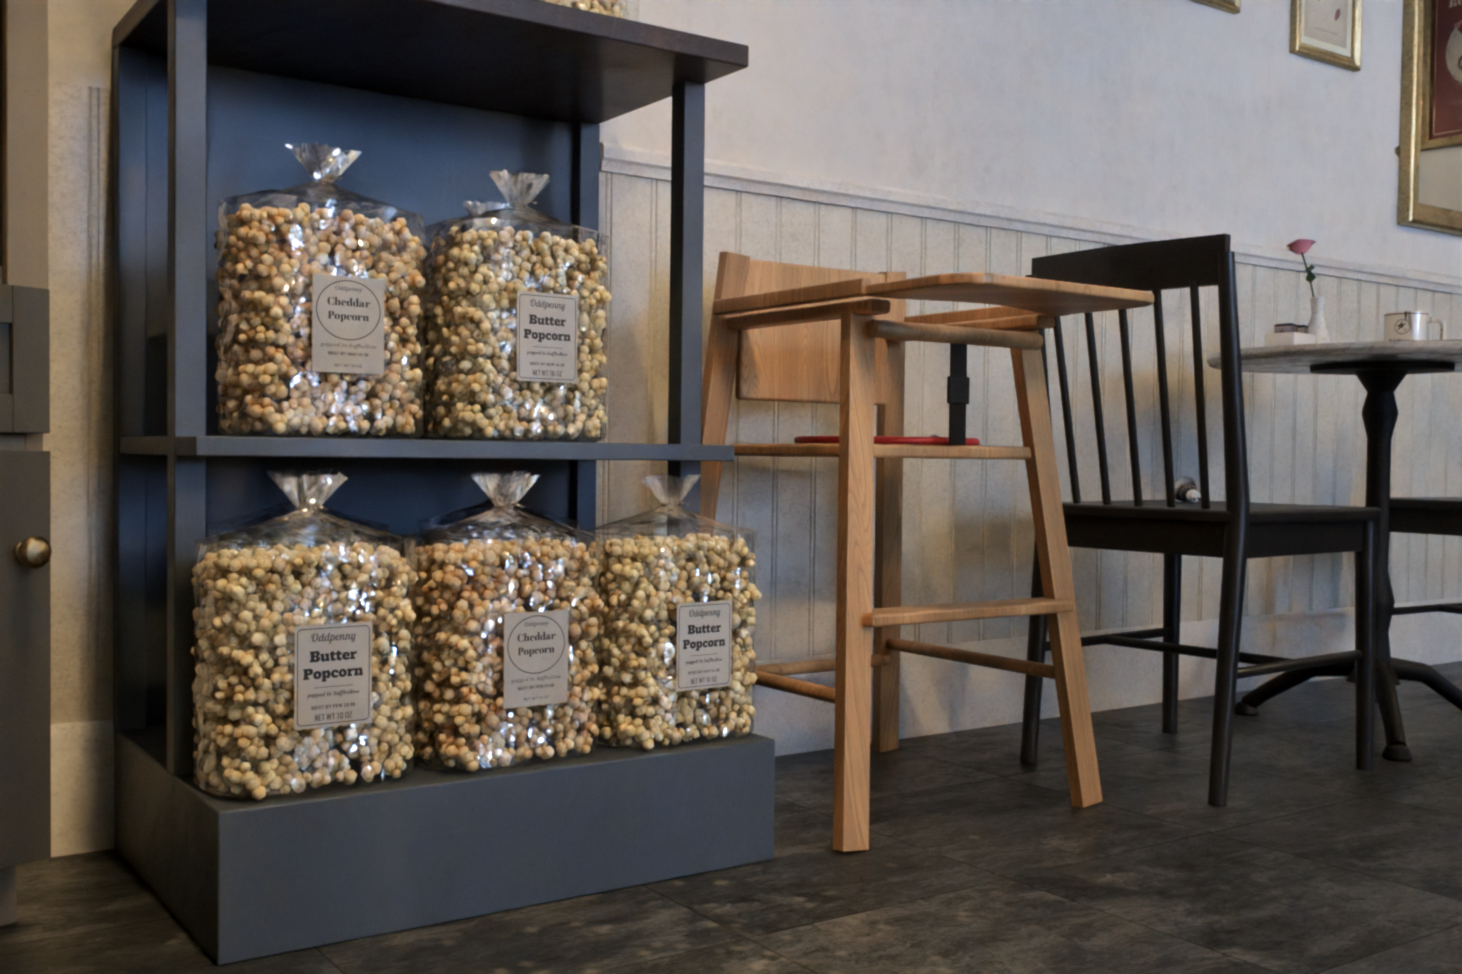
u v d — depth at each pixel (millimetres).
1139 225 3003
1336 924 1613
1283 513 2226
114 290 1833
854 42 2543
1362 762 2423
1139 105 2991
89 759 1834
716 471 2237
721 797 1789
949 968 1458
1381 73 3506
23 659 1491
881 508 2452
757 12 2419
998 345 2080
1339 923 1616
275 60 1869
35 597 1500
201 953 1474
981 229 2738
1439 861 1873
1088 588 2947
